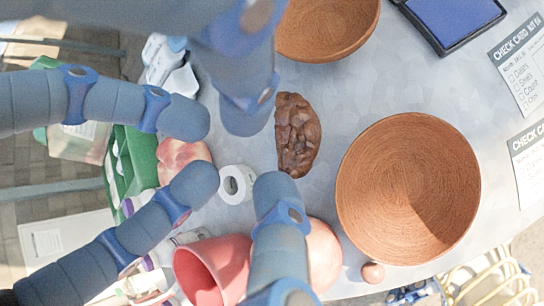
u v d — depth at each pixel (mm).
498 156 92
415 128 122
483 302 202
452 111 120
